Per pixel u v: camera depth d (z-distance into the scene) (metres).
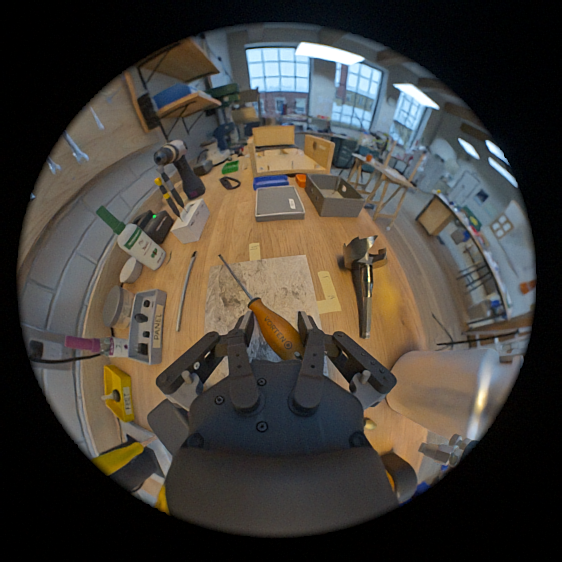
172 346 0.142
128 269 0.201
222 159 0.467
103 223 0.143
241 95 0.472
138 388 0.102
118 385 0.091
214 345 0.081
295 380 0.053
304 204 0.256
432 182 1.977
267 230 0.223
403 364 0.097
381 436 0.065
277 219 0.231
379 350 0.127
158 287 0.186
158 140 0.211
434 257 1.195
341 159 2.277
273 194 0.257
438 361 0.055
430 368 0.058
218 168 0.453
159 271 0.202
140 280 0.197
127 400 0.078
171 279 0.191
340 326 0.147
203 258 0.205
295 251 0.199
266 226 0.228
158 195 0.304
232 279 0.179
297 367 0.062
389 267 0.179
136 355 0.123
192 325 0.156
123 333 0.145
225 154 0.549
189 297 0.175
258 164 0.338
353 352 0.067
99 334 0.110
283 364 0.065
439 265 1.127
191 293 0.177
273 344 0.115
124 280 0.169
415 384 0.062
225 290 0.172
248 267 0.186
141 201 0.263
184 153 0.203
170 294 0.179
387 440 0.058
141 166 0.211
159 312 0.153
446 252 1.235
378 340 0.133
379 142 0.791
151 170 0.263
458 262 1.121
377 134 0.715
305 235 0.214
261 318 0.128
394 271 0.175
